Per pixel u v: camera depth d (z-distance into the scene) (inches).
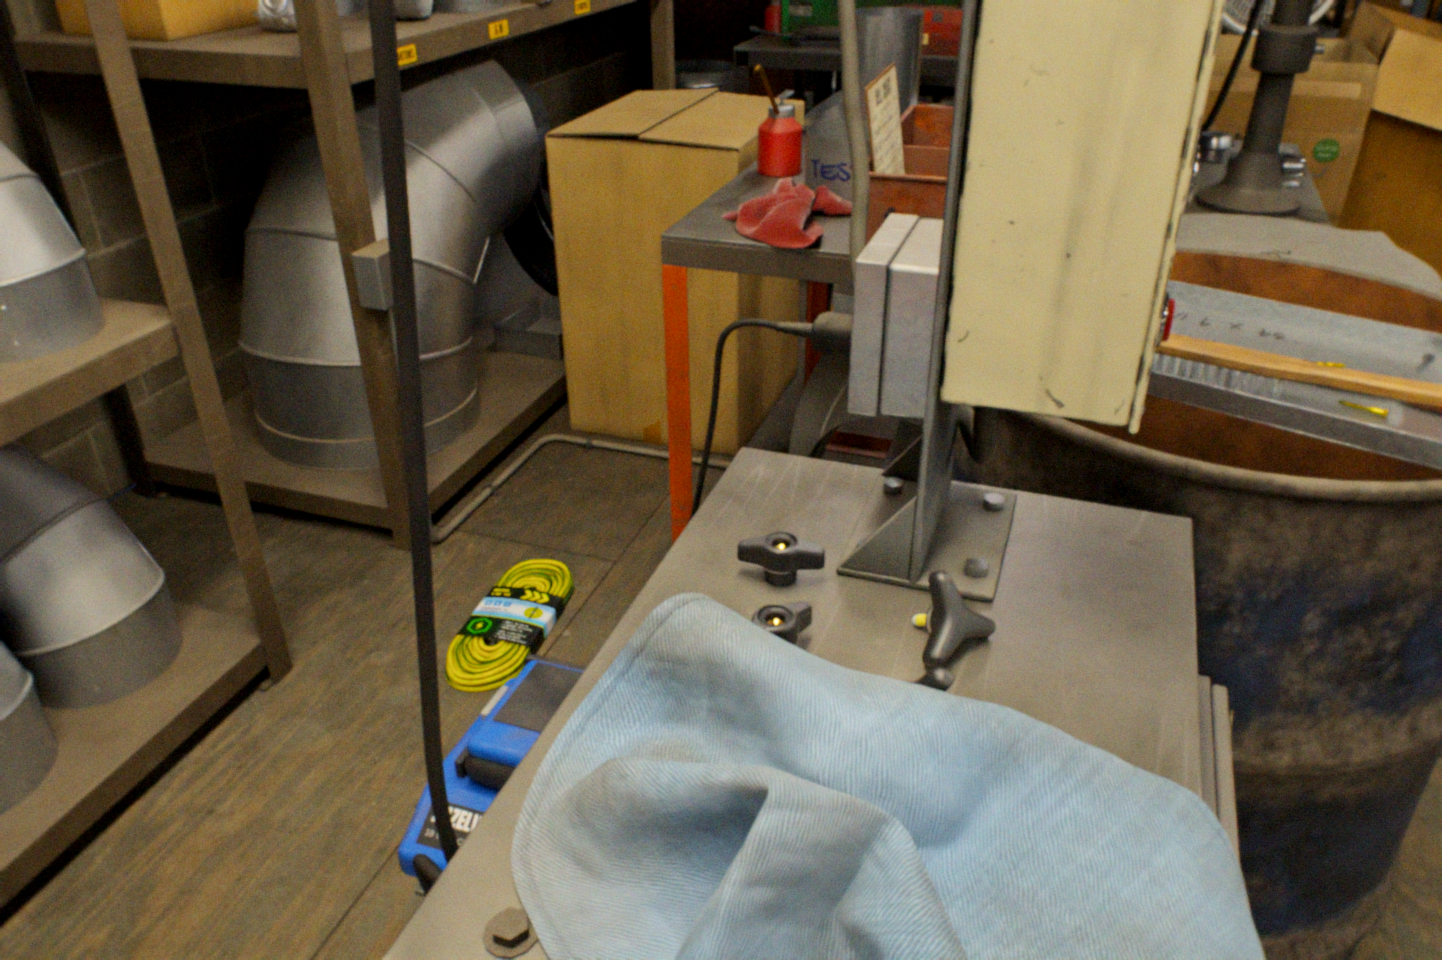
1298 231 63.04
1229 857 21.48
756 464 34.54
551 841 21.02
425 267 93.13
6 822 61.50
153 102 97.31
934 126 67.07
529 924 19.75
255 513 97.56
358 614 84.50
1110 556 29.91
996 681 25.47
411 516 17.72
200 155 103.24
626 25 185.05
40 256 57.89
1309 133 118.49
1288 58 62.70
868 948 17.81
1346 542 33.73
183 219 102.75
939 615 25.98
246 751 71.72
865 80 74.16
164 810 67.36
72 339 60.19
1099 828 21.05
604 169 95.90
